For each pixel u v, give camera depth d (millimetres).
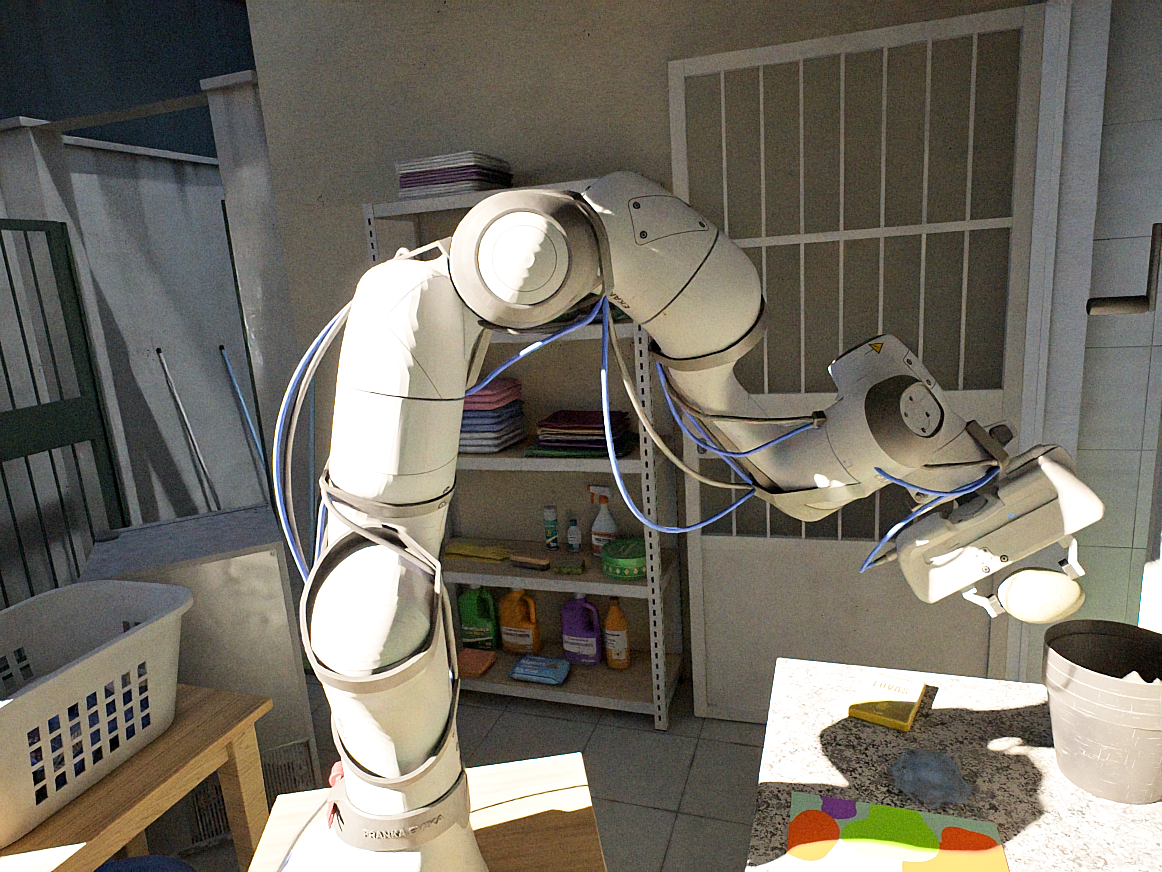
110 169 3854
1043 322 1988
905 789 892
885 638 2295
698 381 706
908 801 872
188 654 1972
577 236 563
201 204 4406
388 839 678
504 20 2450
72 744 1241
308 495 3176
